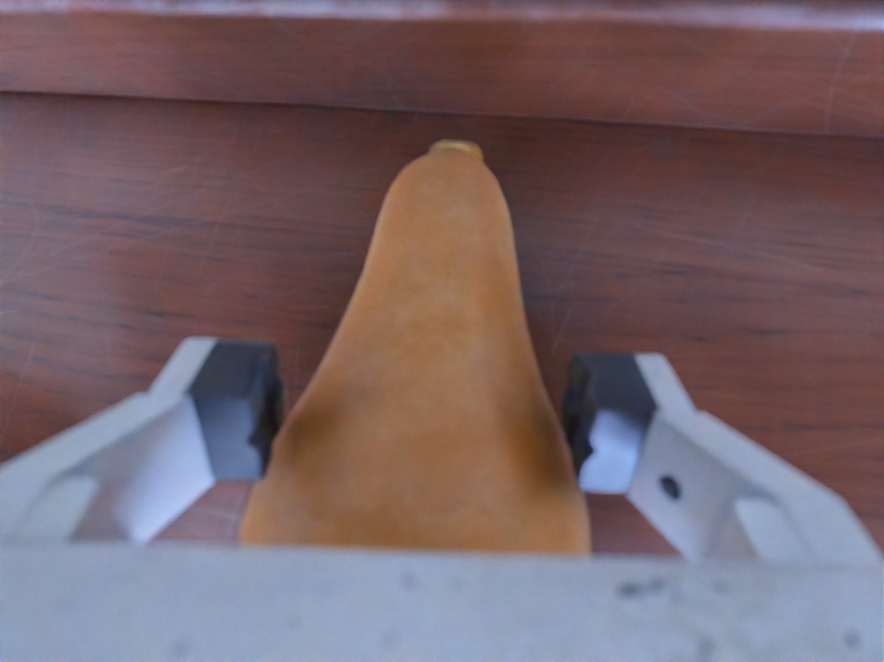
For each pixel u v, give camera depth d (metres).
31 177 0.184
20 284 0.180
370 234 0.158
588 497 0.138
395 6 0.116
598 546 0.136
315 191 0.163
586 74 0.127
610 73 0.125
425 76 0.139
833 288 0.134
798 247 0.136
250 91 0.161
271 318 0.161
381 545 0.080
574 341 0.144
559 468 0.095
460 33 0.120
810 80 0.116
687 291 0.140
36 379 0.174
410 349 0.099
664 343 0.139
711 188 0.142
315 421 0.095
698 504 0.078
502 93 0.141
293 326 0.159
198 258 0.168
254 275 0.164
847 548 0.061
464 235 0.116
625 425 0.083
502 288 0.114
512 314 0.112
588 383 0.087
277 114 0.169
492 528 0.082
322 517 0.083
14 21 0.142
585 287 0.145
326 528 0.082
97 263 0.175
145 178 0.175
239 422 0.083
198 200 0.171
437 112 0.159
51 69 0.166
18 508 0.061
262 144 0.169
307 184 0.164
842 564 0.052
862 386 0.130
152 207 0.174
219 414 0.082
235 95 0.165
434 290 0.107
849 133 0.133
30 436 0.172
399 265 0.113
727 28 0.105
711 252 0.140
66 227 0.179
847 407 0.130
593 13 0.108
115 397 0.167
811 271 0.135
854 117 0.126
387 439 0.087
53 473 0.065
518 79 0.134
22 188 0.184
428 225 0.117
